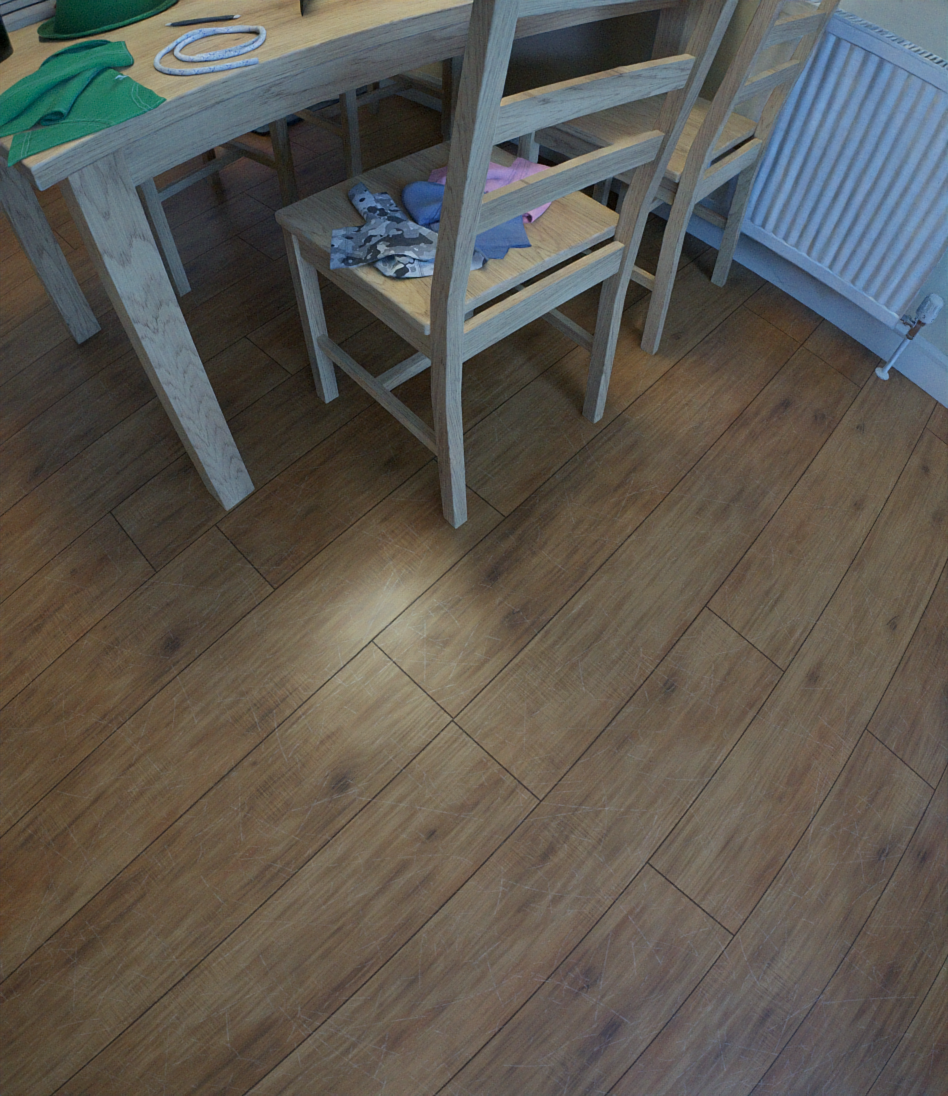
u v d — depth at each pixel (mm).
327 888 875
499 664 1056
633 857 918
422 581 1119
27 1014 728
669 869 910
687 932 864
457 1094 742
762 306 1538
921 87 906
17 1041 704
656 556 1167
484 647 1069
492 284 835
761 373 1415
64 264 1194
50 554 1101
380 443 1253
